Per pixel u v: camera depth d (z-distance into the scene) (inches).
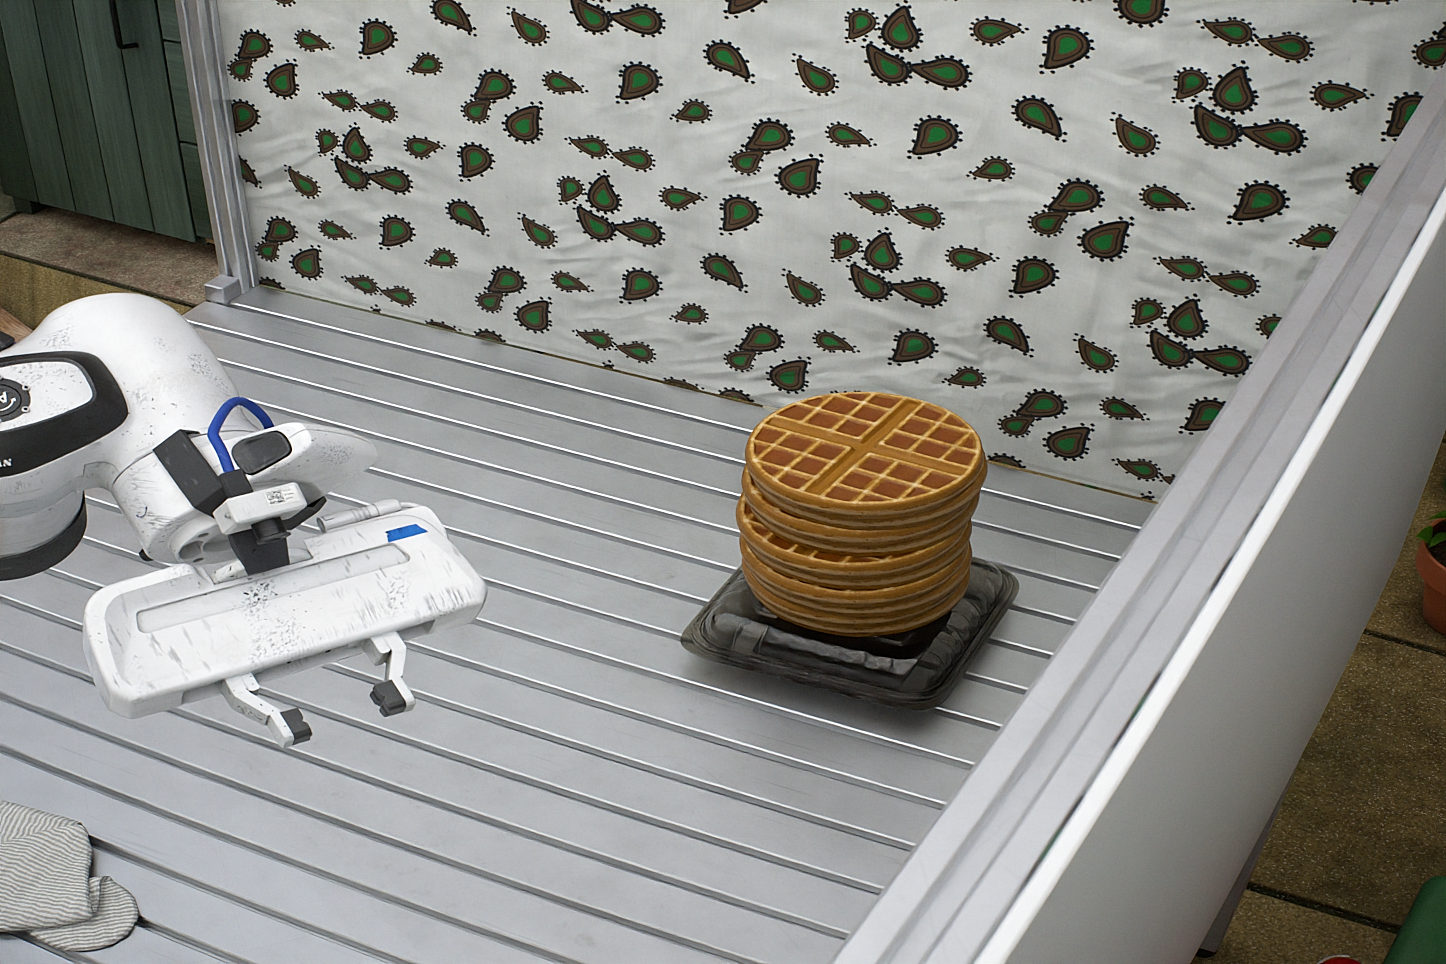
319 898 57.16
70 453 39.35
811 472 60.88
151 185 142.78
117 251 148.62
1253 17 59.68
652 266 77.69
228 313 86.19
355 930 56.10
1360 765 101.73
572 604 69.35
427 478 75.65
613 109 73.13
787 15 67.06
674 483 76.04
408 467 76.26
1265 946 90.92
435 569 40.87
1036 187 67.63
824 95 68.74
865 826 60.15
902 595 62.27
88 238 150.48
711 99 70.92
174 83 134.25
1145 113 63.78
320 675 65.82
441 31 73.97
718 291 77.13
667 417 79.42
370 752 62.66
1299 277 65.49
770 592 64.07
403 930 56.16
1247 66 60.96
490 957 55.35
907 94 67.25
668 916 56.87
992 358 73.62
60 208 154.95
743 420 79.29
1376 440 35.80
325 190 82.54
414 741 63.35
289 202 83.97
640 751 62.94
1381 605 113.35
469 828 59.84
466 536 72.92
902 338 74.81
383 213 82.01
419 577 40.66
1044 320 71.39
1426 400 47.29
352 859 58.58
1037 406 74.25
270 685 65.33
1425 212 31.85
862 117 68.71
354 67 77.09
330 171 81.64
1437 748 102.78
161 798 60.57
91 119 140.98
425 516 42.20
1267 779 48.90
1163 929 37.37
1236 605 23.99
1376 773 101.18
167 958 54.87
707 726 63.99
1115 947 29.07
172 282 144.44
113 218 147.54
